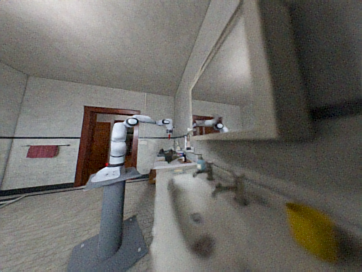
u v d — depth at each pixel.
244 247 0.249
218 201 0.389
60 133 1.691
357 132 0.192
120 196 0.721
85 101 1.874
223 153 0.581
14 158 1.474
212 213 0.403
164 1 0.792
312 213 0.216
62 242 0.747
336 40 0.222
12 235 0.806
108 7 0.824
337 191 0.212
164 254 0.185
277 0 0.283
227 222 0.329
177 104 2.097
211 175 0.533
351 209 0.196
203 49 0.903
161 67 1.505
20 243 0.742
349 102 0.197
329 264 0.168
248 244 0.235
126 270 0.582
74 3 0.799
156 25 0.956
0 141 1.378
